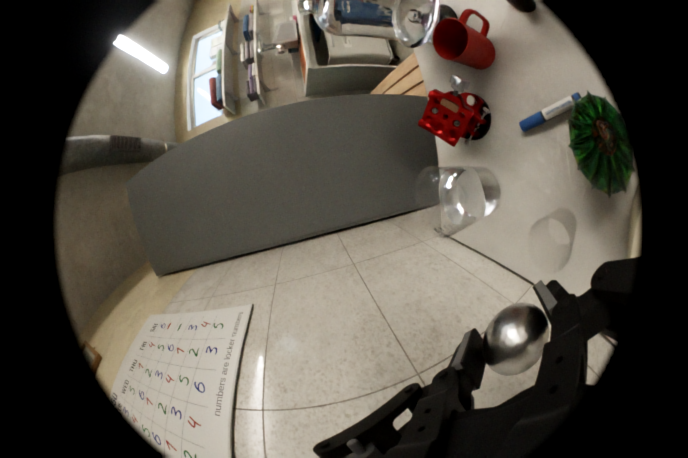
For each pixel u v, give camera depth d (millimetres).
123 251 538
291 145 524
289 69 1404
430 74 298
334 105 515
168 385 102
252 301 348
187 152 428
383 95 537
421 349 191
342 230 666
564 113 75
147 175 387
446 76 260
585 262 85
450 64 232
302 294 356
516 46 83
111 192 438
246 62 1088
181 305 330
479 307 221
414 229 554
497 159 235
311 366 196
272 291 378
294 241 649
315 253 528
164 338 201
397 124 581
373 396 144
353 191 617
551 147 122
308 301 332
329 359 205
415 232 532
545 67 62
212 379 150
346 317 279
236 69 1236
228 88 1168
